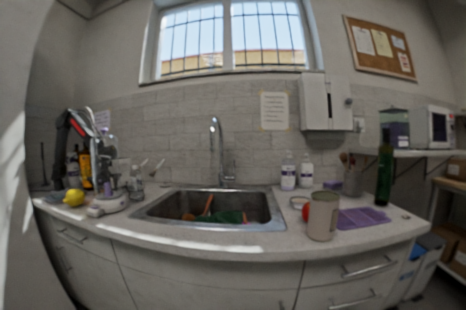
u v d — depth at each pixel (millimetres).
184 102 938
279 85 866
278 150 892
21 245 313
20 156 380
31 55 358
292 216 489
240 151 917
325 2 781
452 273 369
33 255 356
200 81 926
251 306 379
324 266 346
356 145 831
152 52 1078
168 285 408
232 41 1003
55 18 664
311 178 778
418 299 451
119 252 423
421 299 454
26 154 664
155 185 908
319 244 322
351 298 340
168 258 397
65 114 562
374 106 797
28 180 670
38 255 382
